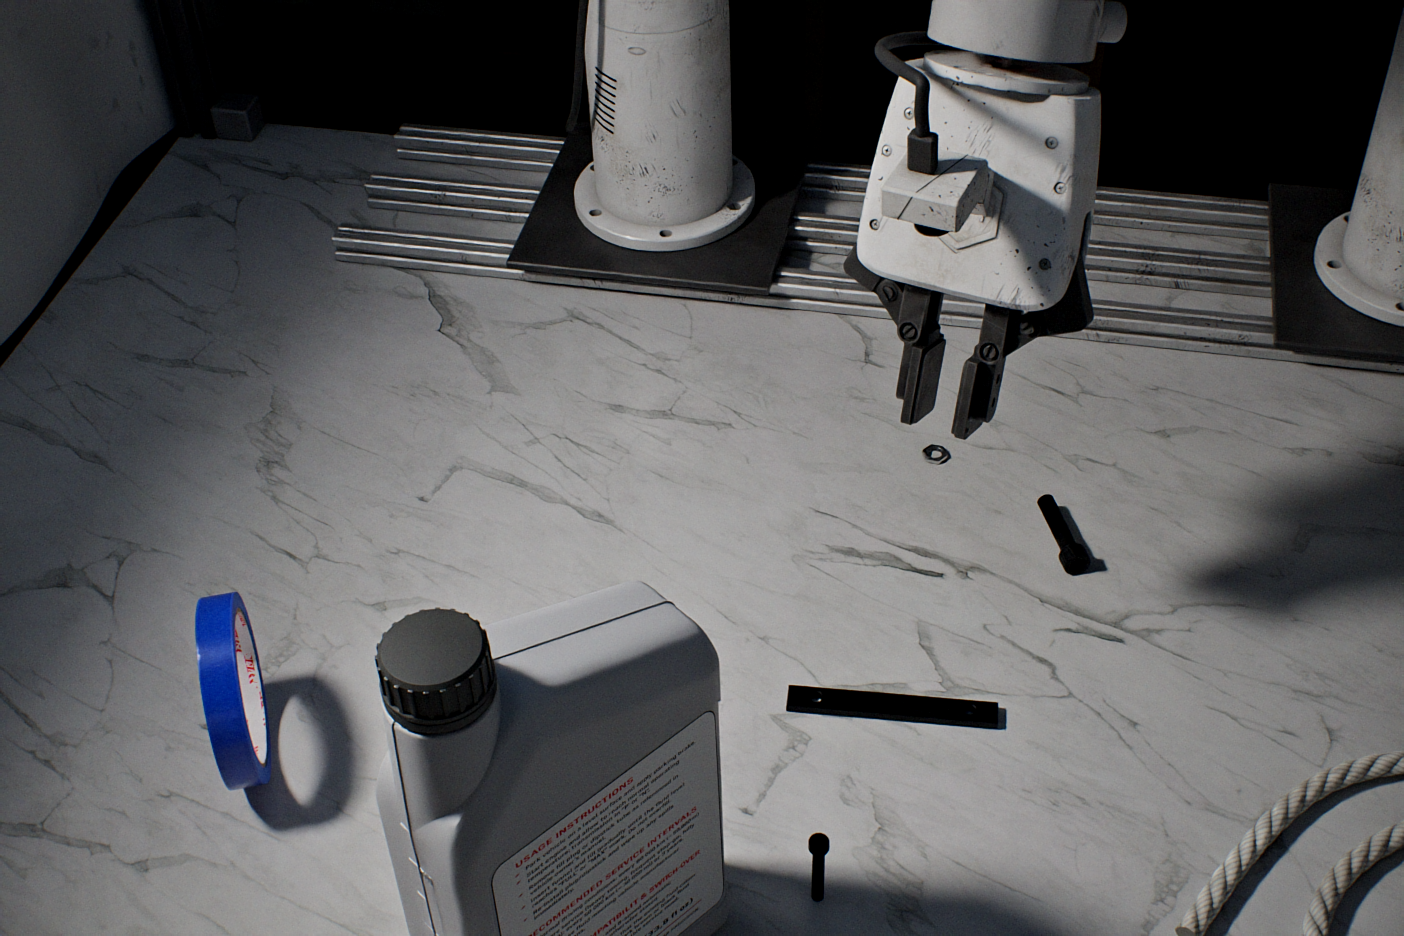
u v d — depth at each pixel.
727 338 1.162
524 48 2.711
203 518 1.051
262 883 0.862
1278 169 2.710
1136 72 2.930
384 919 0.845
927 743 0.913
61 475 1.082
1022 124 0.780
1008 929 0.832
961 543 1.018
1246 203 1.222
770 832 0.876
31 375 1.154
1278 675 0.940
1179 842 0.864
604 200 1.207
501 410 1.115
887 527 1.029
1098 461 1.065
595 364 1.146
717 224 1.194
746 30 2.740
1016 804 0.884
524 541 1.029
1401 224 1.085
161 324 1.190
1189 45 2.989
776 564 1.010
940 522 1.031
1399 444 1.069
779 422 1.100
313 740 0.926
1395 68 1.049
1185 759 0.901
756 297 1.181
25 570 1.023
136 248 1.255
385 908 0.850
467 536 1.034
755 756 0.910
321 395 1.131
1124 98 2.872
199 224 1.275
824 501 1.047
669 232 1.193
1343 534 1.015
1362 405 1.096
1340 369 1.122
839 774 0.900
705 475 1.066
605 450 1.085
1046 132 0.777
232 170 1.326
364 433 1.103
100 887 0.863
